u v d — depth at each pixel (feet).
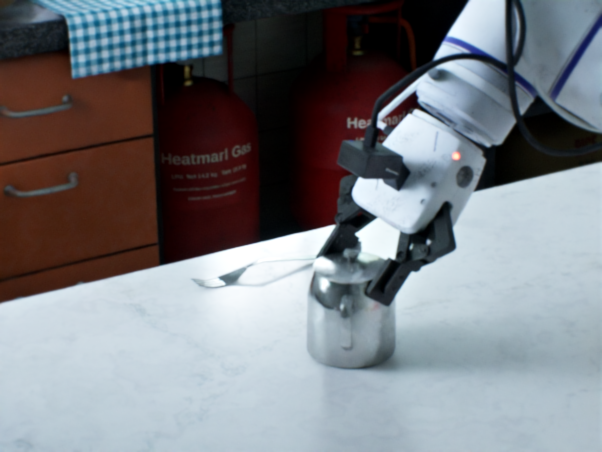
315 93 10.457
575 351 4.330
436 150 4.154
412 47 10.914
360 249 4.448
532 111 10.926
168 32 8.642
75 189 8.755
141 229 9.113
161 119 9.669
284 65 11.601
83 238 8.898
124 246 9.084
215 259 5.011
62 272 8.894
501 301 4.670
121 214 8.995
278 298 4.701
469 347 4.359
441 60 3.969
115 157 8.837
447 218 4.119
